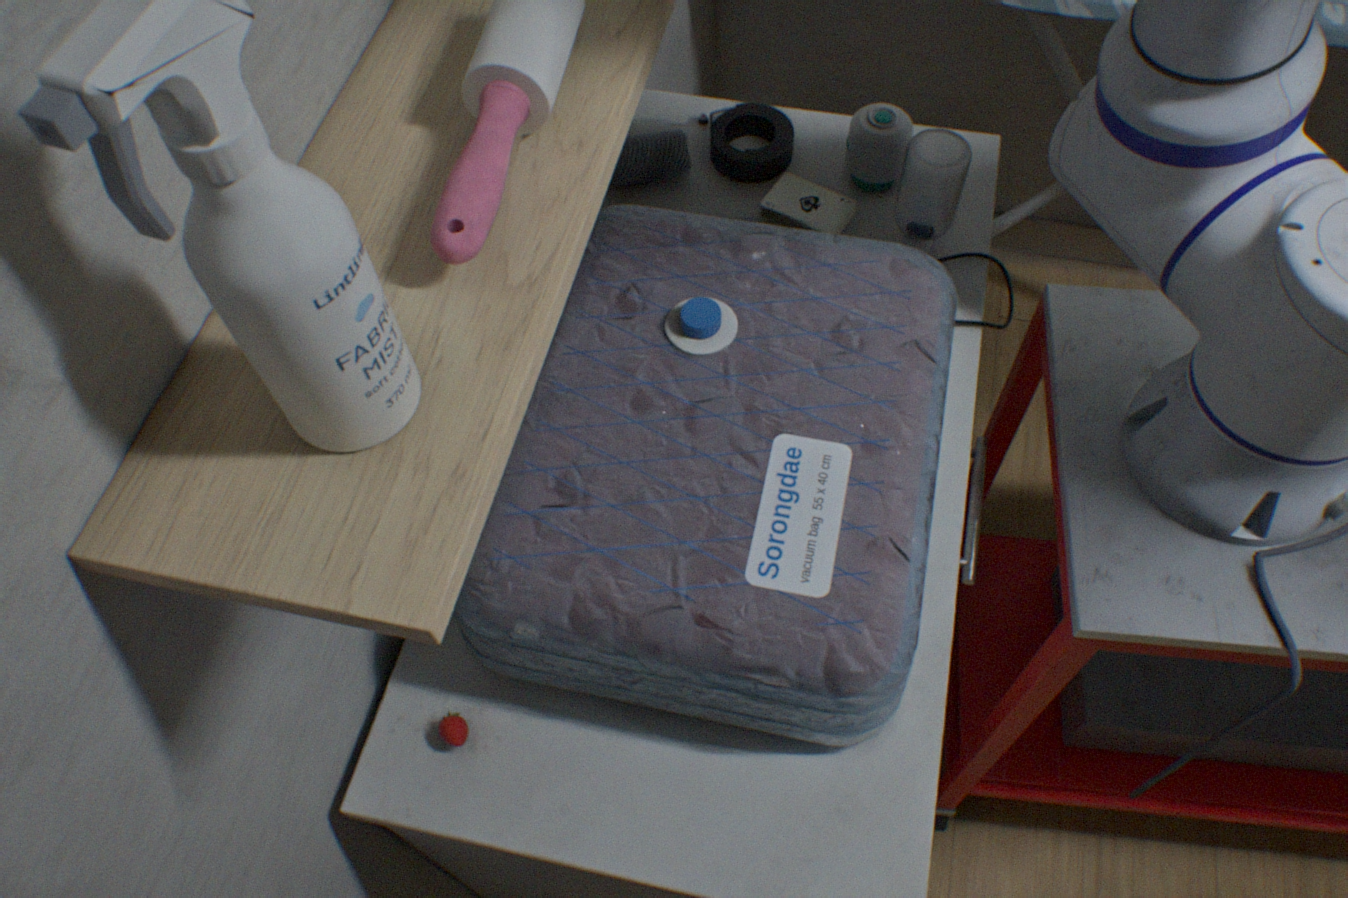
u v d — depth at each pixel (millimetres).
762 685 755
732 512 769
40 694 480
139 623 543
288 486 495
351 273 424
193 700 605
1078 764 1390
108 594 514
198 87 341
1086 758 1394
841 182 1142
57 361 454
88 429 480
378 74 651
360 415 480
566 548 757
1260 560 908
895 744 818
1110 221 898
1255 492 885
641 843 784
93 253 464
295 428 498
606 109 628
